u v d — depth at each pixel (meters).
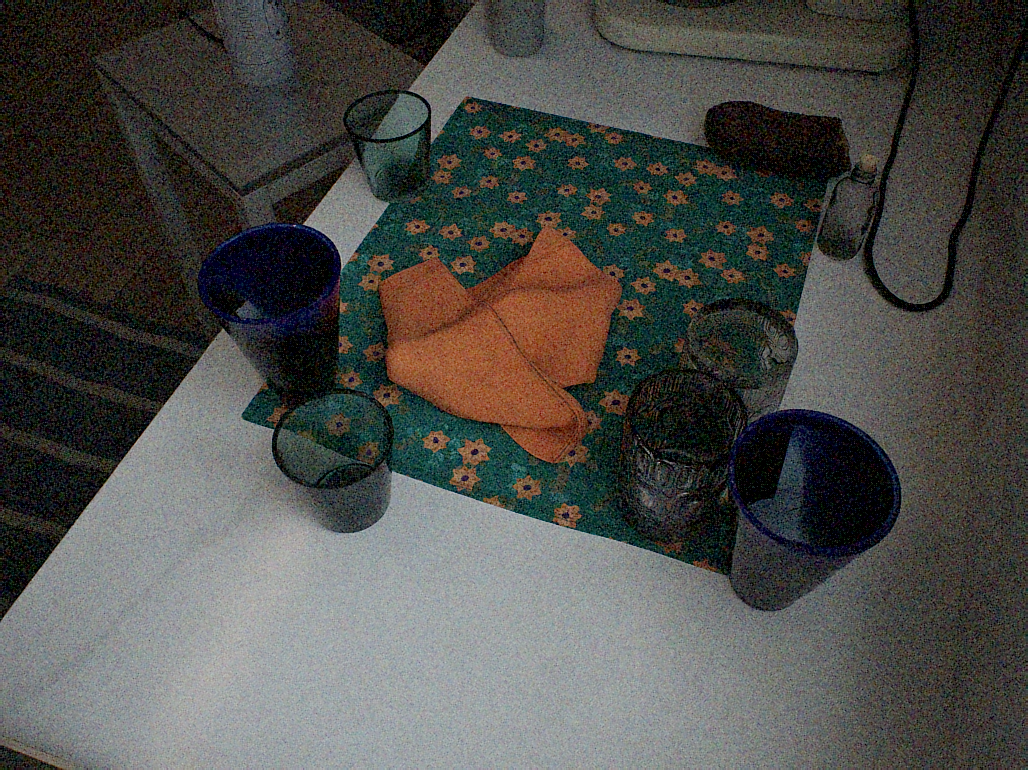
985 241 0.828
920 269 0.808
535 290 0.747
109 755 0.549
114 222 2.234
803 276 0.802
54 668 0.583
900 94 0.979
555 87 0.989
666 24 0.995
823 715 0.561
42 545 1.660
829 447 0.553
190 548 0.638
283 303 0.692
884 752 0.547
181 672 0.582
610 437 0.694
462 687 0.575
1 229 2.223
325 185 1.678
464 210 0.860
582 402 0.716
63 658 0.587
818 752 0.547
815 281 0.800
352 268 0.812
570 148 0.919
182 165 2.373
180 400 0.721
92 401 1.876
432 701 0.569
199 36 1.295
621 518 0.650
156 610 0.609
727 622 0.601
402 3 2.341
